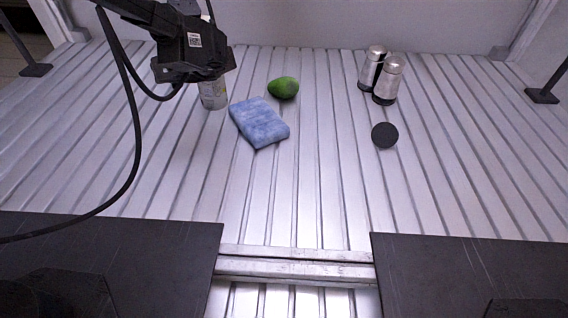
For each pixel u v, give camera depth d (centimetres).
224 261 40.4
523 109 74.1
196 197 52.8
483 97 77.5
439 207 52.6
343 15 87.7
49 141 62.1
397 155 62.8
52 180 54.8
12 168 56.6
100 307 34.6
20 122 66.2
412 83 81.6
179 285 37.5
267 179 56.1
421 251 41.5
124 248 40.8
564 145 65.7
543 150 63.5
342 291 41.9
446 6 84.4
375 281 39.8
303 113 70.9
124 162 58.7
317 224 50.8
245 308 40.0
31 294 28.7
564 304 36.0
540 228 49.9
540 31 96.8
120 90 76.0
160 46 34.5
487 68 88.5
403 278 38.7
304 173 57.4
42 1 85.5
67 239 41.6
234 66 55.5
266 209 51.3
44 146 61.0
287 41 94.5
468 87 81.5
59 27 91.1
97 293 35.7
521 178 57.7
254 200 52.6
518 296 37.5
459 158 61.9
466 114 72.1
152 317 34.8
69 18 91.8
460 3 83.7
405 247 41.9
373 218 50.5
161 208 51.0
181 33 33.5
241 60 88.6
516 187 56.9
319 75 83.5
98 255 40.0
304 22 89.8
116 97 73.8
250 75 82.6
